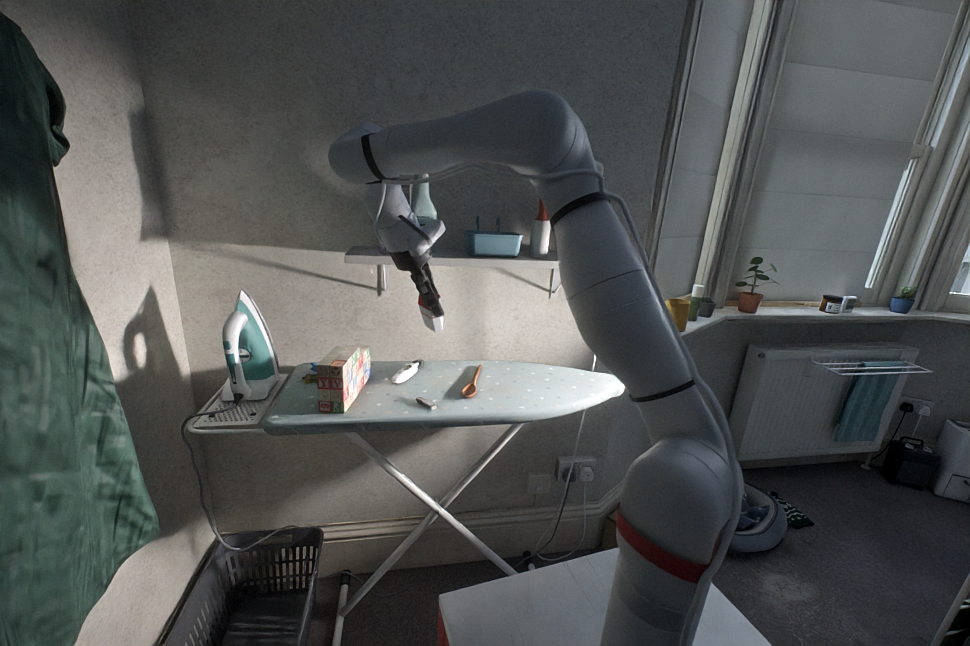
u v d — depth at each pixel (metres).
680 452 0.397
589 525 1.620
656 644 0.423
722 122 1.569
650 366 0.424
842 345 2.030
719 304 1.891
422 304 0.828
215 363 1.197
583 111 1.160
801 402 2.004
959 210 1.946
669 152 1.231
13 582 0.567
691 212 1.583
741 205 1.757
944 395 2.159
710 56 1.363
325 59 1.016
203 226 1.082
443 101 1.090
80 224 0.786
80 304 0.682
